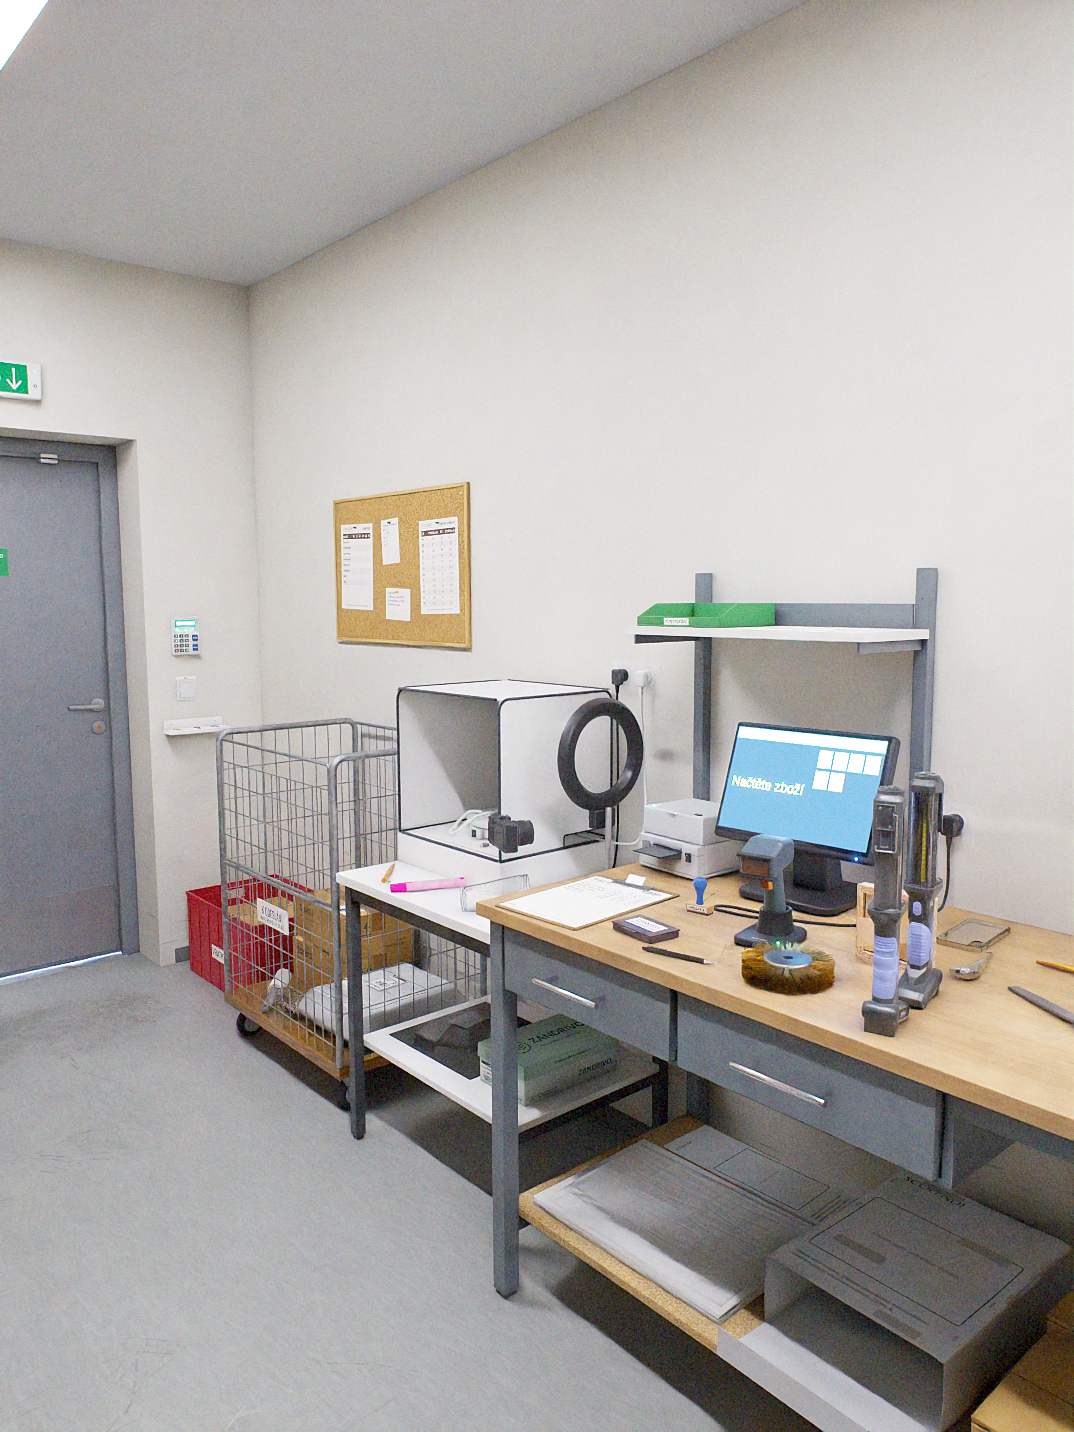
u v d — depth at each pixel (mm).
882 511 2126
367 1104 3023
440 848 2718
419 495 3347
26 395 3632
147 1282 2244
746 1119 2519
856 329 2140
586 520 2788
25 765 4002
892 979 1472
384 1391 1934
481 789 3040
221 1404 1905
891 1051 1419
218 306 4096
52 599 4019
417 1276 2260
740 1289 1900
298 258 3819
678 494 2536
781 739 2137
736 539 2413
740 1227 2086
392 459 3472
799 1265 1796
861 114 2097
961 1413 1619
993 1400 1476
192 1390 1939
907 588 2097
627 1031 1824
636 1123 2810
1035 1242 1858
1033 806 1937
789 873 2246
